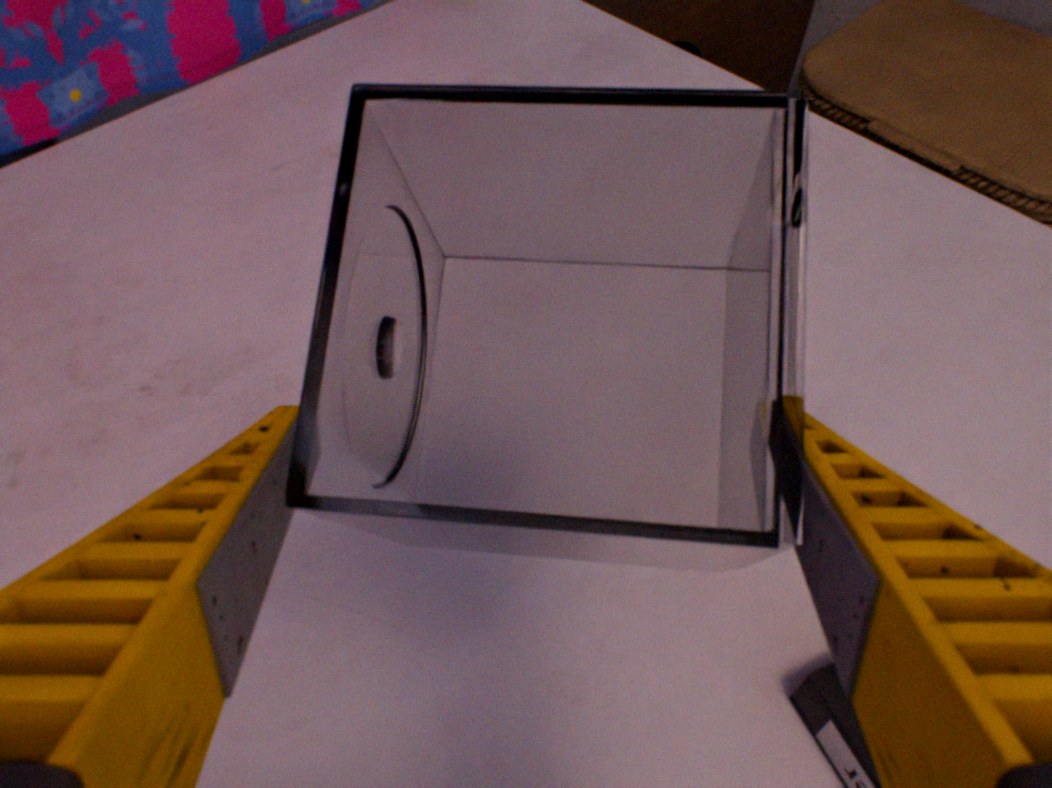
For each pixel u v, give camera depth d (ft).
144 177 1.711
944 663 0.285
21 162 1.727
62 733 0.281
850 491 0.394
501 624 1.143
